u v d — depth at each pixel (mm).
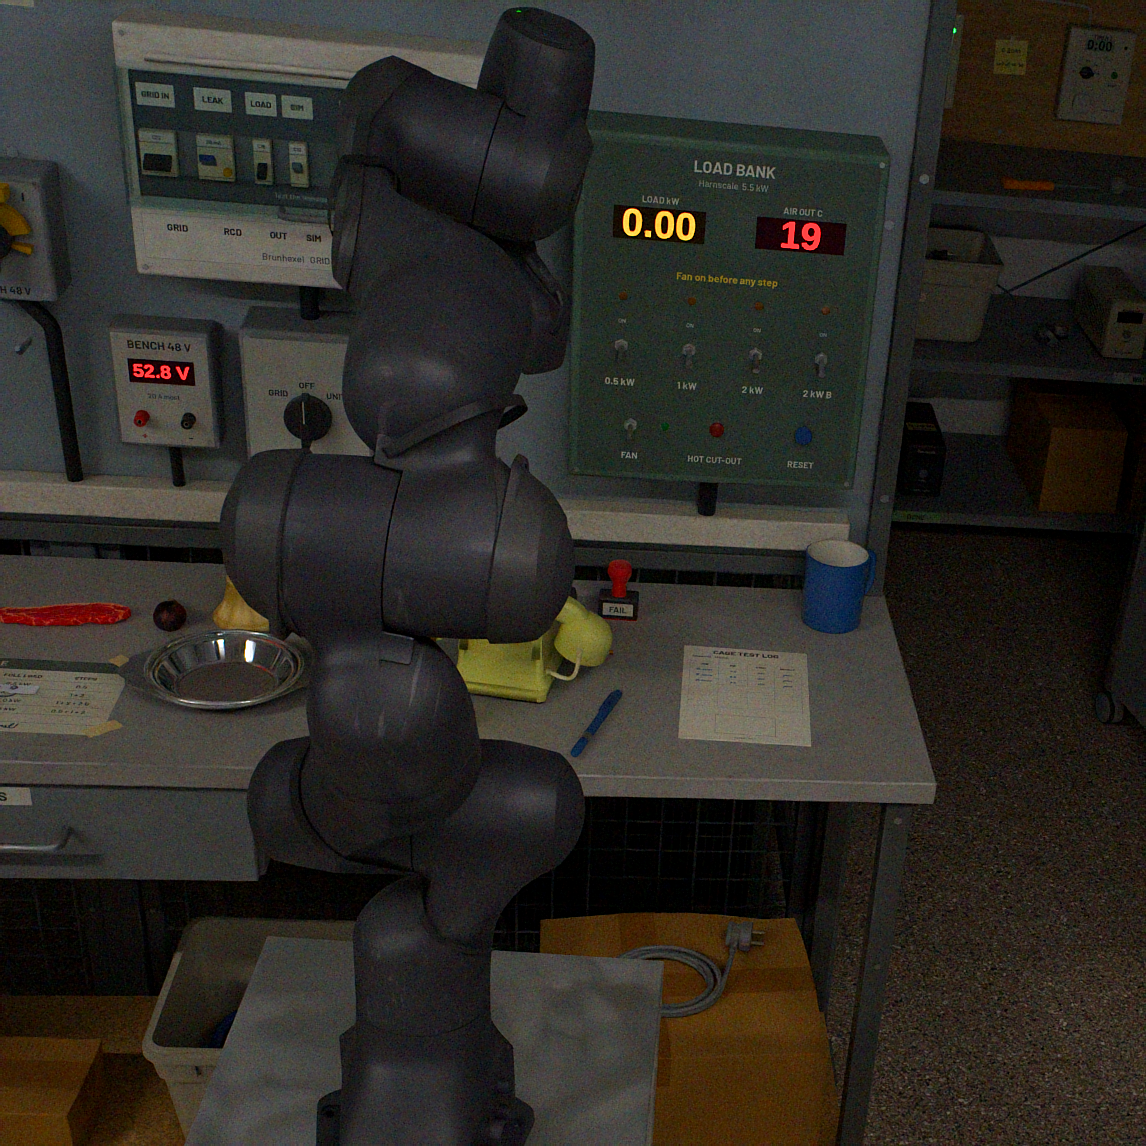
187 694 1971
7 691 1934
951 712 3850
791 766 2002
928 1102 2830
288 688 1963
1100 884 3385
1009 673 4026
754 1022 2350
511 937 2885
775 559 2333
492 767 1409
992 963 3144
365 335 1132
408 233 1204
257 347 2015
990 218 4524
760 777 1976
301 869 3125
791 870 2655
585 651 2029
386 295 1152
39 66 1904
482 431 1153
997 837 3474
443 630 1158
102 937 2539
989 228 4538
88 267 2020
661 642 2199
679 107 2019
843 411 2145
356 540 1117
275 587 1129
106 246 2011
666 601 2289
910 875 3334
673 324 2059
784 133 2020
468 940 1465
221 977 2424
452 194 1368
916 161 2075
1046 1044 2982
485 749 1423
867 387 2229
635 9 1958
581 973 1807
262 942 2409
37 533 2173
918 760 2045
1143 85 4341
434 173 1356
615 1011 1766
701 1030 2324
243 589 1139
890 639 2278
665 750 1998
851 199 2012
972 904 3282
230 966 2418
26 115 1927
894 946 3150
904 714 2127
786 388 2120
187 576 2191
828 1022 2960
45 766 1838
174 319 2053
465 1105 1516
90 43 1899
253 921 2393
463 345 1135
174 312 2060
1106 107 4306
